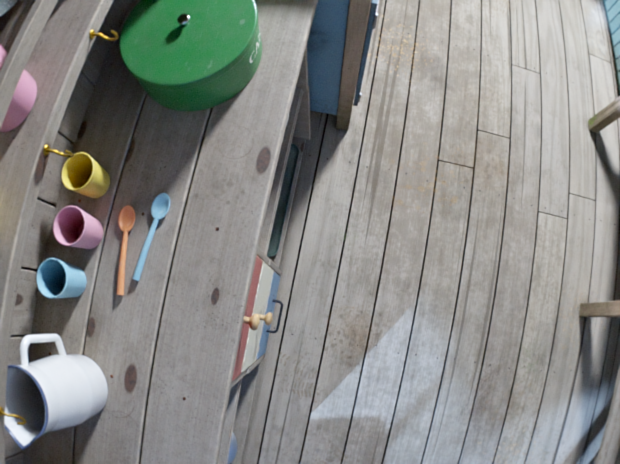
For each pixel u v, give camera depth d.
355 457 1.402
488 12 1.688
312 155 1.571
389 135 1.584
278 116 0.718
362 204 1.543
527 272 1.506
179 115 0.719
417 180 1.558
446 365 1.455
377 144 1.578
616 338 1.462
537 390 1.435
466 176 1.562
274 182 1.099
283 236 1.452
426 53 1.644
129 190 0.698
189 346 0.658
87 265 0.677
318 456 1.402
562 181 1.563
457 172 1.565
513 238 1.526
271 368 1.453
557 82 1.636
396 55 1.640
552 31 1.681
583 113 1.614
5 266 0.364
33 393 0.568
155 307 0.667
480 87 1.624
